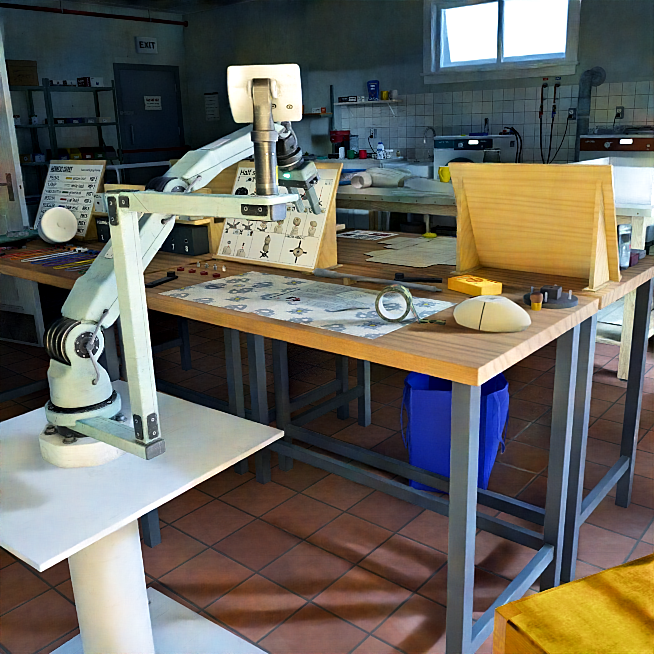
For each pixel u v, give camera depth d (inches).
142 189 100.13
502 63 257.45
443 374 48.92
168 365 150.86
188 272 81.41
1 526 42.11
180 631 69.82
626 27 224.67
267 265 81.77
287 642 68.62
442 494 95.24
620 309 153.04
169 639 68.75
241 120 35.78
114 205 40.24
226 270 81.85
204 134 368.95
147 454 44.42
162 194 37.94
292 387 135.95
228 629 70.66
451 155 248.65
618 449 106.27
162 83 356.37
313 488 97.86
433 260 83.28
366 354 53.15
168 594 76.30
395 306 63.32
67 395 48.92
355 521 89.38
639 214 122.82
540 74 246.00
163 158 364.31
